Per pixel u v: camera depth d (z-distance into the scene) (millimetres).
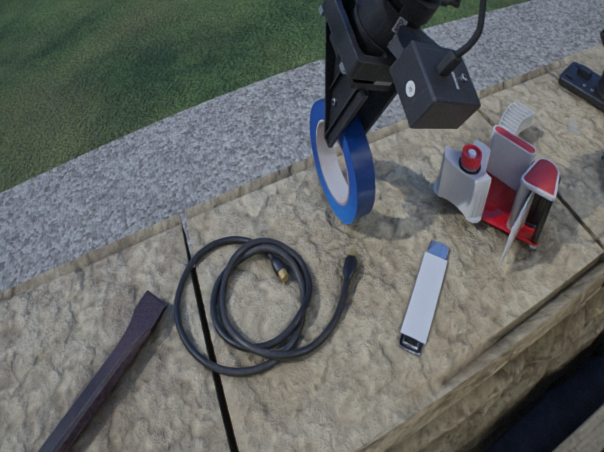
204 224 504
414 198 500
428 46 296
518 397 619
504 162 478
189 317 428
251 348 384
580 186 485
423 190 507
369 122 410
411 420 353
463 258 441
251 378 381
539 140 544
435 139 563
